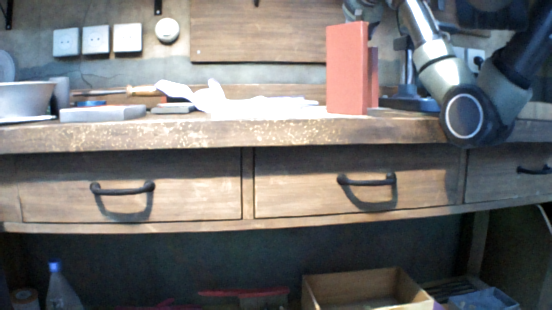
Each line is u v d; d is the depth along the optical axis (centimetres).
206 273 125.9
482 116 51.6
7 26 101.9
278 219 68.3
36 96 62.3
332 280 114.8
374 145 68.3
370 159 68.6
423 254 137.5
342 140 62.5
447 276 141.3
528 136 68.5
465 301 111.0
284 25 114.6
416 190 71.1
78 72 109.2
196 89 113.3
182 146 58.9
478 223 128.4
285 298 120.4
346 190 68.9
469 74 57.8
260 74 117.8
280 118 60.5
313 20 115.6
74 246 117.7
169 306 113.3
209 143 59.4
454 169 71.7
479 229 129.0
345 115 65.6
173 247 122.7
